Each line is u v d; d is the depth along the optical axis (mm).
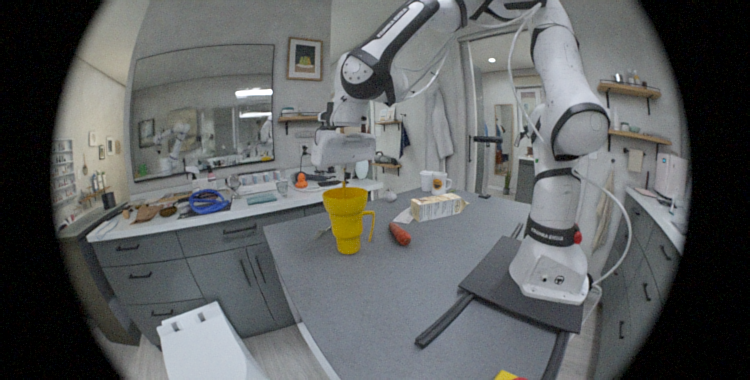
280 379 562
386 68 298
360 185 1091
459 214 782
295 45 1265
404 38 278
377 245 589
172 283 501
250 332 749
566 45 172
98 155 733
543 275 254
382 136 2470
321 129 411
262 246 793
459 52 1413
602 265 596
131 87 530
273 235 645
